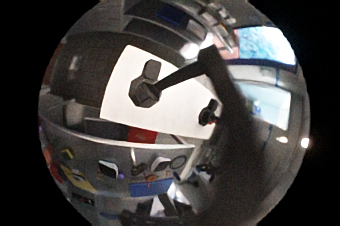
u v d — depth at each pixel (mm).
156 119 563
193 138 1962
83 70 576
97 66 693
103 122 774
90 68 638
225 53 1742
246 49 1691
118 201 1007
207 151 2152
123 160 373
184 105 638
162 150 477
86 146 249
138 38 823
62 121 459
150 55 415
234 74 1857
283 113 1276
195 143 2065
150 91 358
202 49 90
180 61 1261
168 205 1072
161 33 794
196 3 214
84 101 727
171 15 471
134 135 1003
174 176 633
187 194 1973
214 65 82
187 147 577
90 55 551
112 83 367
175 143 1732
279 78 625
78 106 545
